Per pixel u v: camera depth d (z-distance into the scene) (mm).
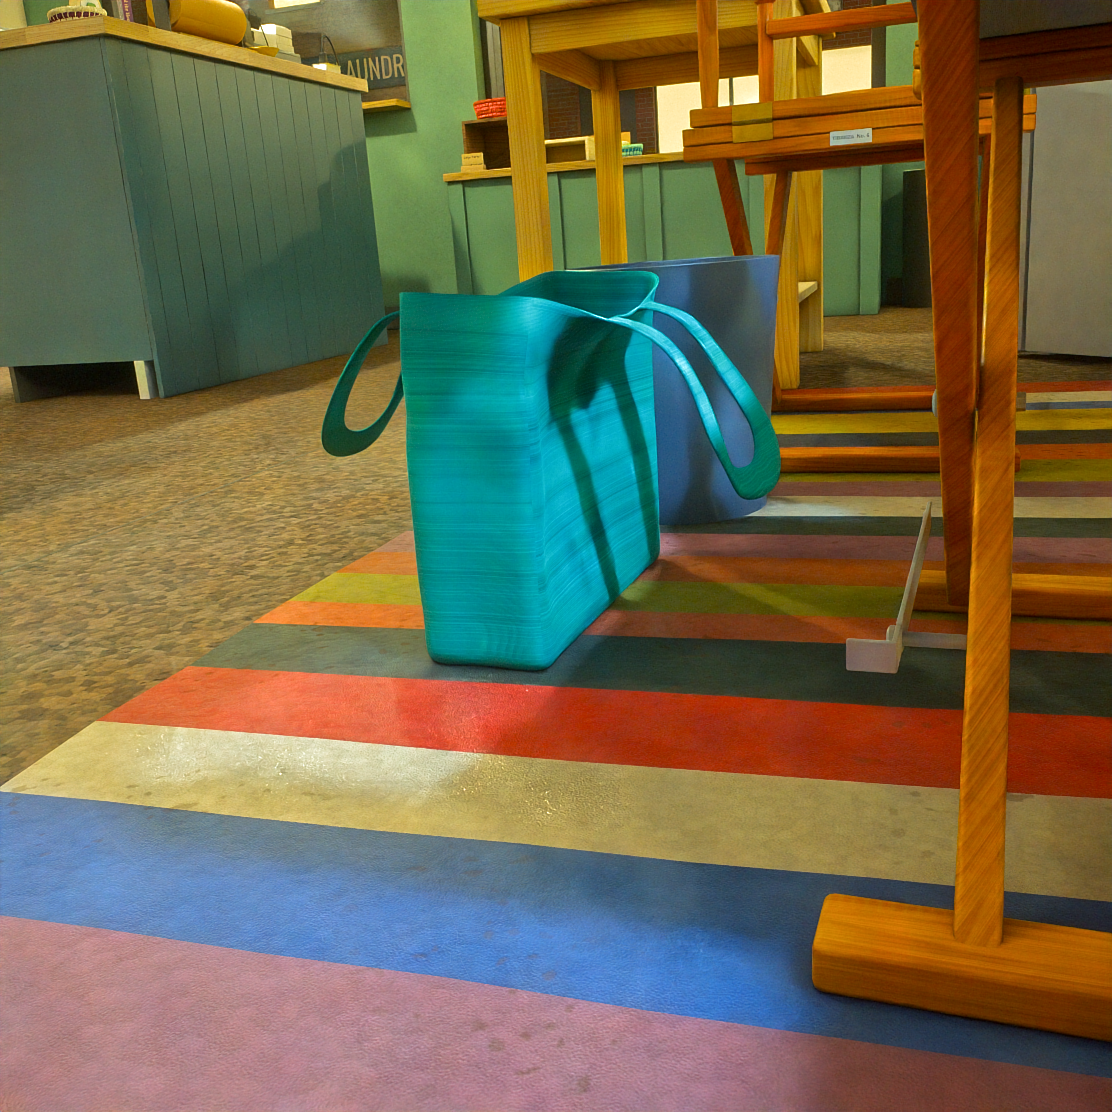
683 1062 447
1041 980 443
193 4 2999
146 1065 467
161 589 1164
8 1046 484
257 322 3308
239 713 827
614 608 1000
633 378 1054
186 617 1065
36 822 683
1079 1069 428
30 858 641
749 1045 453
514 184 2301
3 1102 451
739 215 1515
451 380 825
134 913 578
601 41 2177
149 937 557
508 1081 443
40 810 698
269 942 545
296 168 3504
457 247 4253
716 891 561
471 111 4526
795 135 1372
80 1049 479
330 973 518
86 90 2716
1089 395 1930
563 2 2134
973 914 472
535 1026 473
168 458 1970
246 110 3235
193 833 656
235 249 3194
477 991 498
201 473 1804
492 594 860
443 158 4615
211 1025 489
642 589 1048
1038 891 541
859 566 1070
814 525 1227
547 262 2346
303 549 1284
